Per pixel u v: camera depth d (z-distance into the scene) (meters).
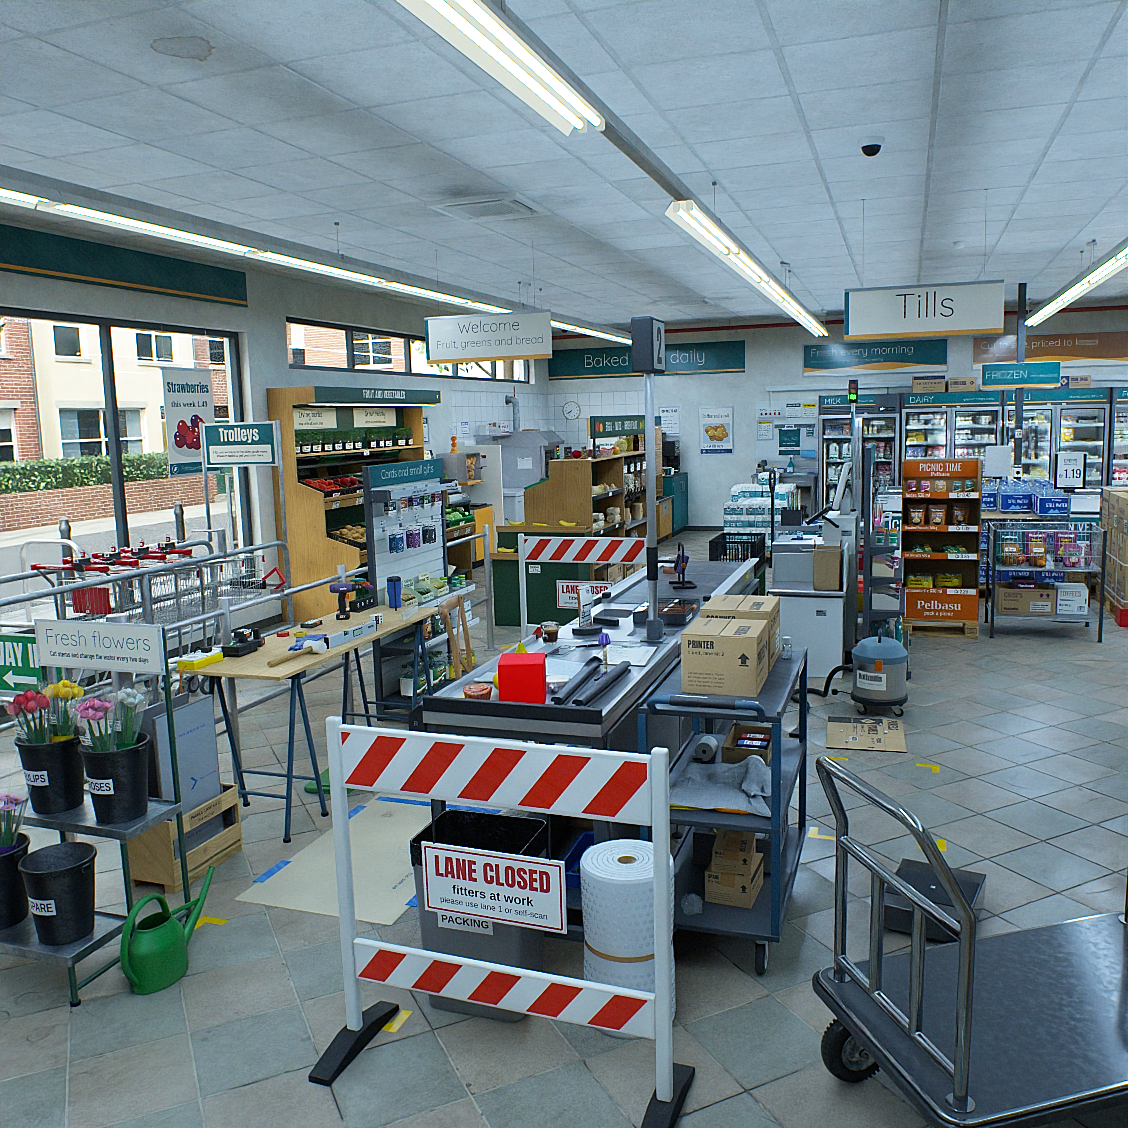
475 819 3.175
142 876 3.863
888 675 5.735
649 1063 2.740
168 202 5.928
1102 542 7.352
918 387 13.615
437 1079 2.697
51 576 12.488
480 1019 2.968
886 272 9.908
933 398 13.315
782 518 8.096
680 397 15.174
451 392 12.492
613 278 9.839
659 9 3.326
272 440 7.269
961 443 13.345
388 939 3.448
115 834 3.294
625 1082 2.663
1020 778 4.761
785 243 8.055
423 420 11.772
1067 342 13.324
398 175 5.480
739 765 3.407
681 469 15.327
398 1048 2.837
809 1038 2.827
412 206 6.283
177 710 3.898
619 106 4.370
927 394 13.333
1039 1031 2.358
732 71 3.956
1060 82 4.161
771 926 3.073
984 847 4.025
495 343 7.851
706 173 5.641
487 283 9.929
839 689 6.398
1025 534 7.840
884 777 4.837
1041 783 4.688
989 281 6.270
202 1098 2.637
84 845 3.288
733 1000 3.026
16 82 3.793
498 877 2.601
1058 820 4.261
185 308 7.849
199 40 3.467
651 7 3.308
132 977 3.098
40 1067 2.776
